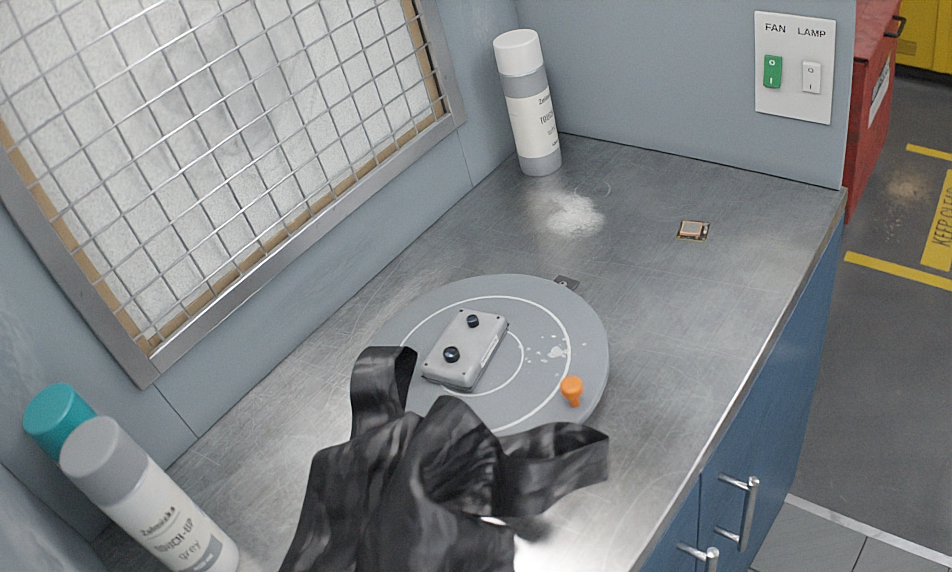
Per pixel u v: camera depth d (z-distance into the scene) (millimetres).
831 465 1424
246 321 779
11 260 542
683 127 941
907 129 2283
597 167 1003
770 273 761
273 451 730
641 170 972
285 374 820
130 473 501
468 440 605
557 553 571
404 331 786
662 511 577
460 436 597
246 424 770
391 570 520
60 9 518
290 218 798
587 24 928
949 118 2278
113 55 574
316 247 831
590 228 897
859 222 1984
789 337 779
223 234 732
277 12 699
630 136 1015
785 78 783
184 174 656
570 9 928
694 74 872
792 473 1255
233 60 677
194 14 625
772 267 767
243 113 707
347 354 822
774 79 786
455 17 897
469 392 694
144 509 517
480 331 723
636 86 946
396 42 843
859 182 1874
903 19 1674
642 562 568
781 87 795
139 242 638
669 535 611
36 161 545
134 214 641
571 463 584
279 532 647
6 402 567
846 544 1276
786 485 1240
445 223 982
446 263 912
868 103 1695
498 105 1023
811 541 1306
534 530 593
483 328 726
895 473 1360
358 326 856
